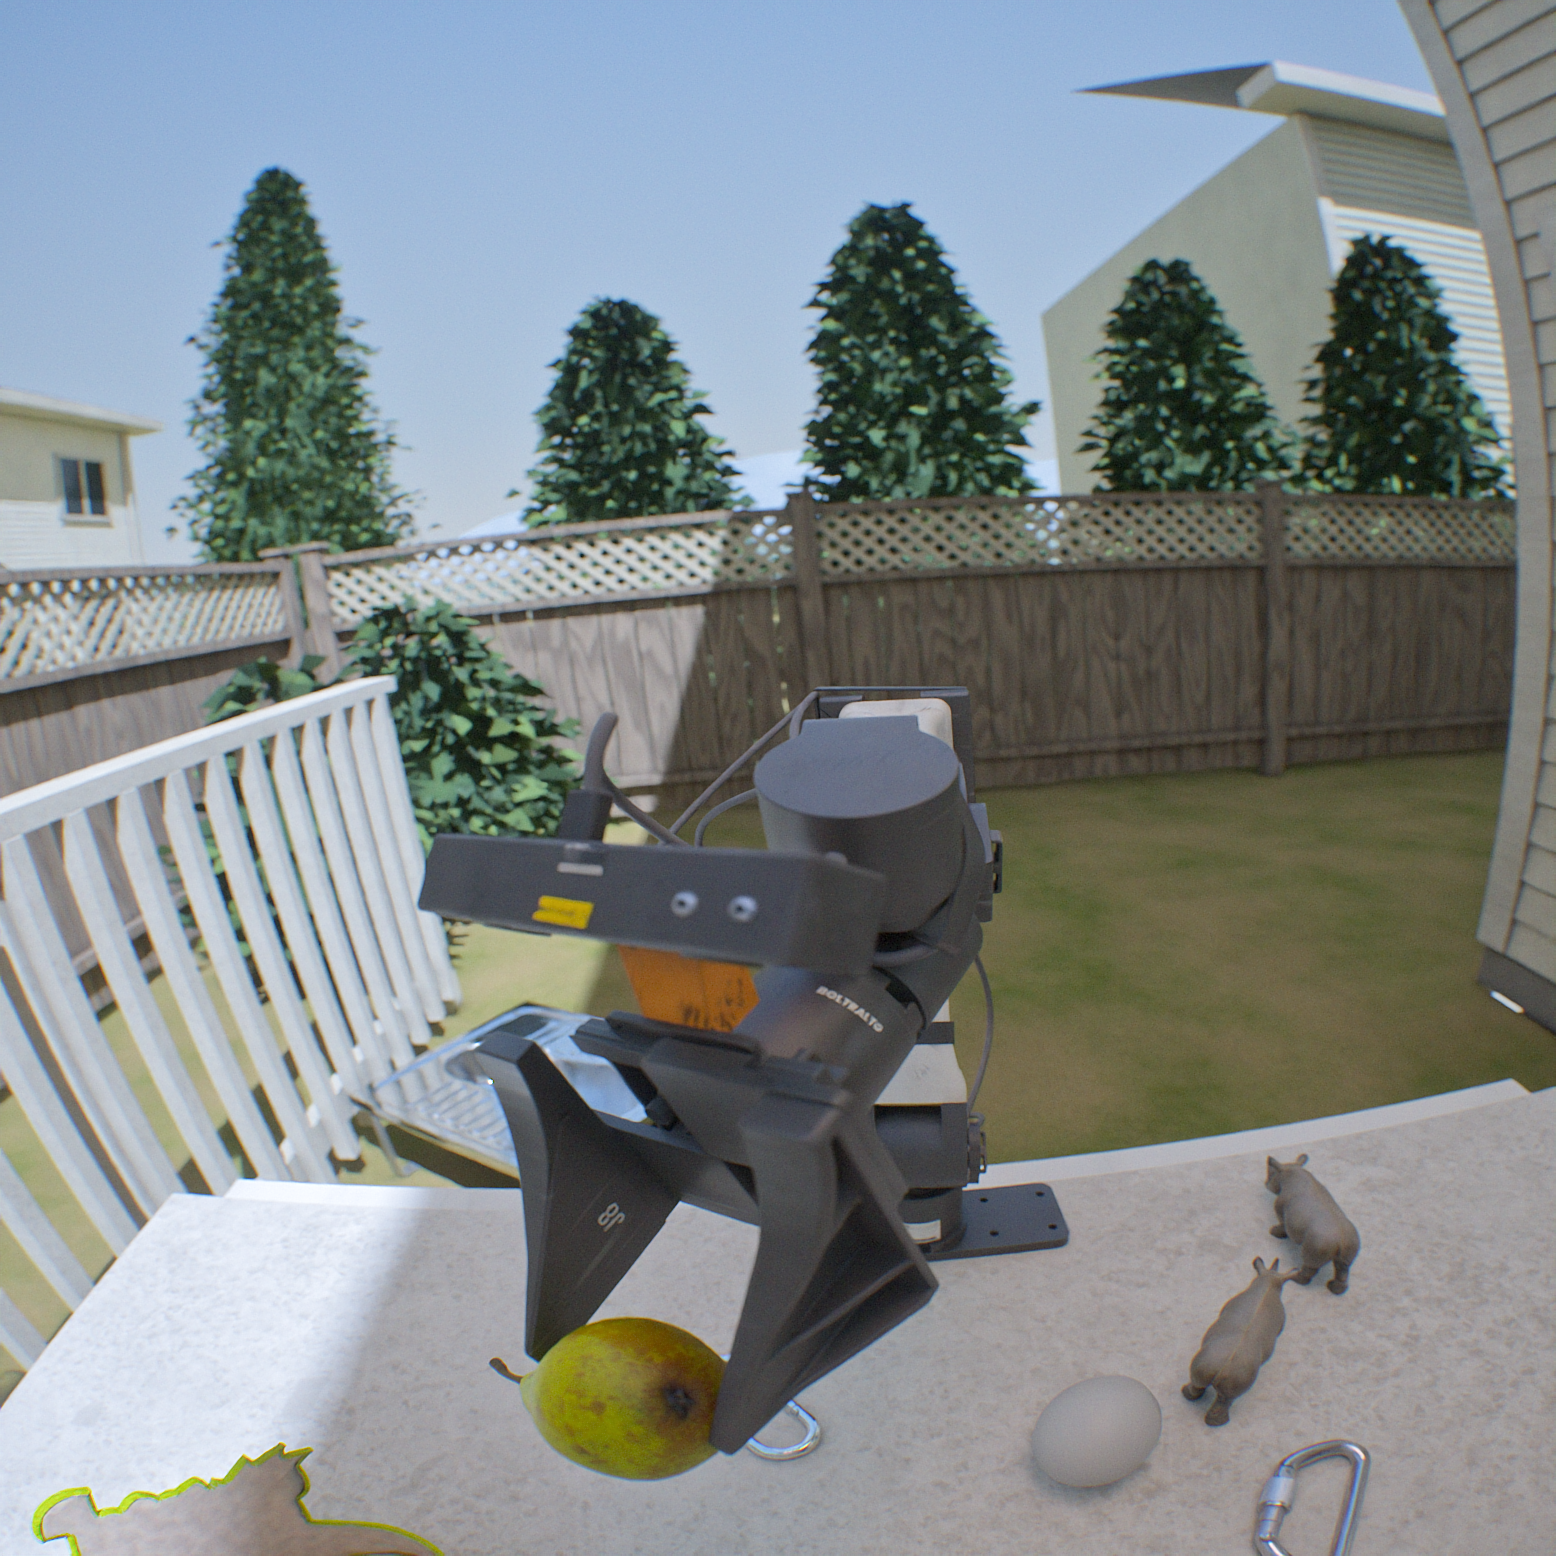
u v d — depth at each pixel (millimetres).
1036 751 4171
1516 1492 281
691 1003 236
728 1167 255
